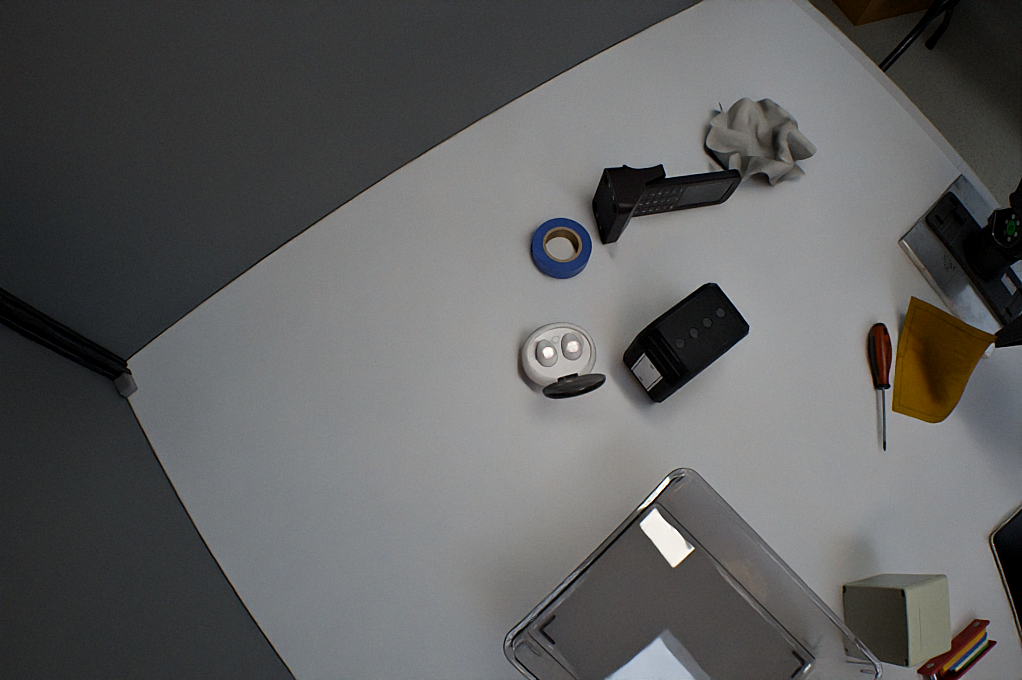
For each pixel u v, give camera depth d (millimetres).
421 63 588
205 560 570
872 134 753
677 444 633
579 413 642
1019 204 567
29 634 263
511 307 675
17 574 286
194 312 672
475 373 654
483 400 646
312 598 585
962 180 724
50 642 276
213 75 435
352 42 505
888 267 694
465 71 644
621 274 687
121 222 489
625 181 628
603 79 765
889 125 760
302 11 440
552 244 696
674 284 684
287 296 677
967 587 576
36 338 487
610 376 654
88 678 285
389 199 712
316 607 583
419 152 723
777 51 791
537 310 674
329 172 643
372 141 647
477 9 567
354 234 699
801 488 618
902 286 687
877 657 502
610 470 625
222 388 647
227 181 547
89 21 320
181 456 625
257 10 410
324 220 704
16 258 426
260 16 417
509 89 728
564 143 735
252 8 406
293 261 690
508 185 717
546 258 670
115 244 505
